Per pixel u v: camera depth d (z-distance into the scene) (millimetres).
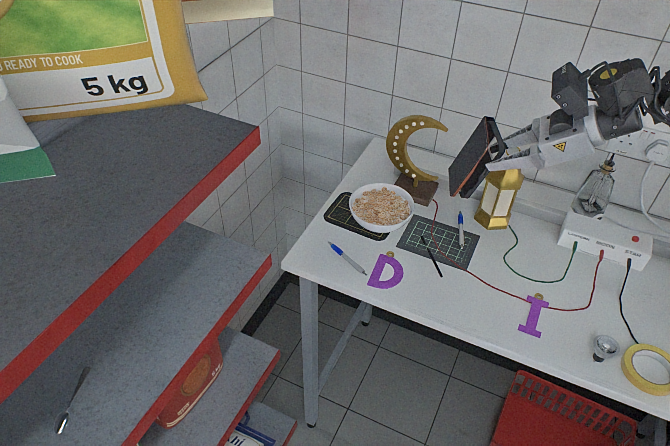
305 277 1278
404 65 1478
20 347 647
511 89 1386
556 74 833
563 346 1133
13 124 299
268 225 2011
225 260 1220
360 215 1335
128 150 930
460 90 1451
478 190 1439
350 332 1991
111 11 336
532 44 1292
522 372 1915
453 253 1314
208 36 1320
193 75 404
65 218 807
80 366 1020
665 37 1160
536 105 1384
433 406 1991
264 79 1636
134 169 893
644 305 1215
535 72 1331
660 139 1291
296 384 2044
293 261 1288
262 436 1698
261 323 2240
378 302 1213
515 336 1148
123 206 828
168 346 1055
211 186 904
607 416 1977
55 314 682
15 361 633
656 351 1105
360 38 1485
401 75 1502
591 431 1926
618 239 1282
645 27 1165
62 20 331
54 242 771
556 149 868
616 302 1220
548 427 1938
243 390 1425
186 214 863
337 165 1829
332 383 2050
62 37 337
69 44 340
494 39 1324
